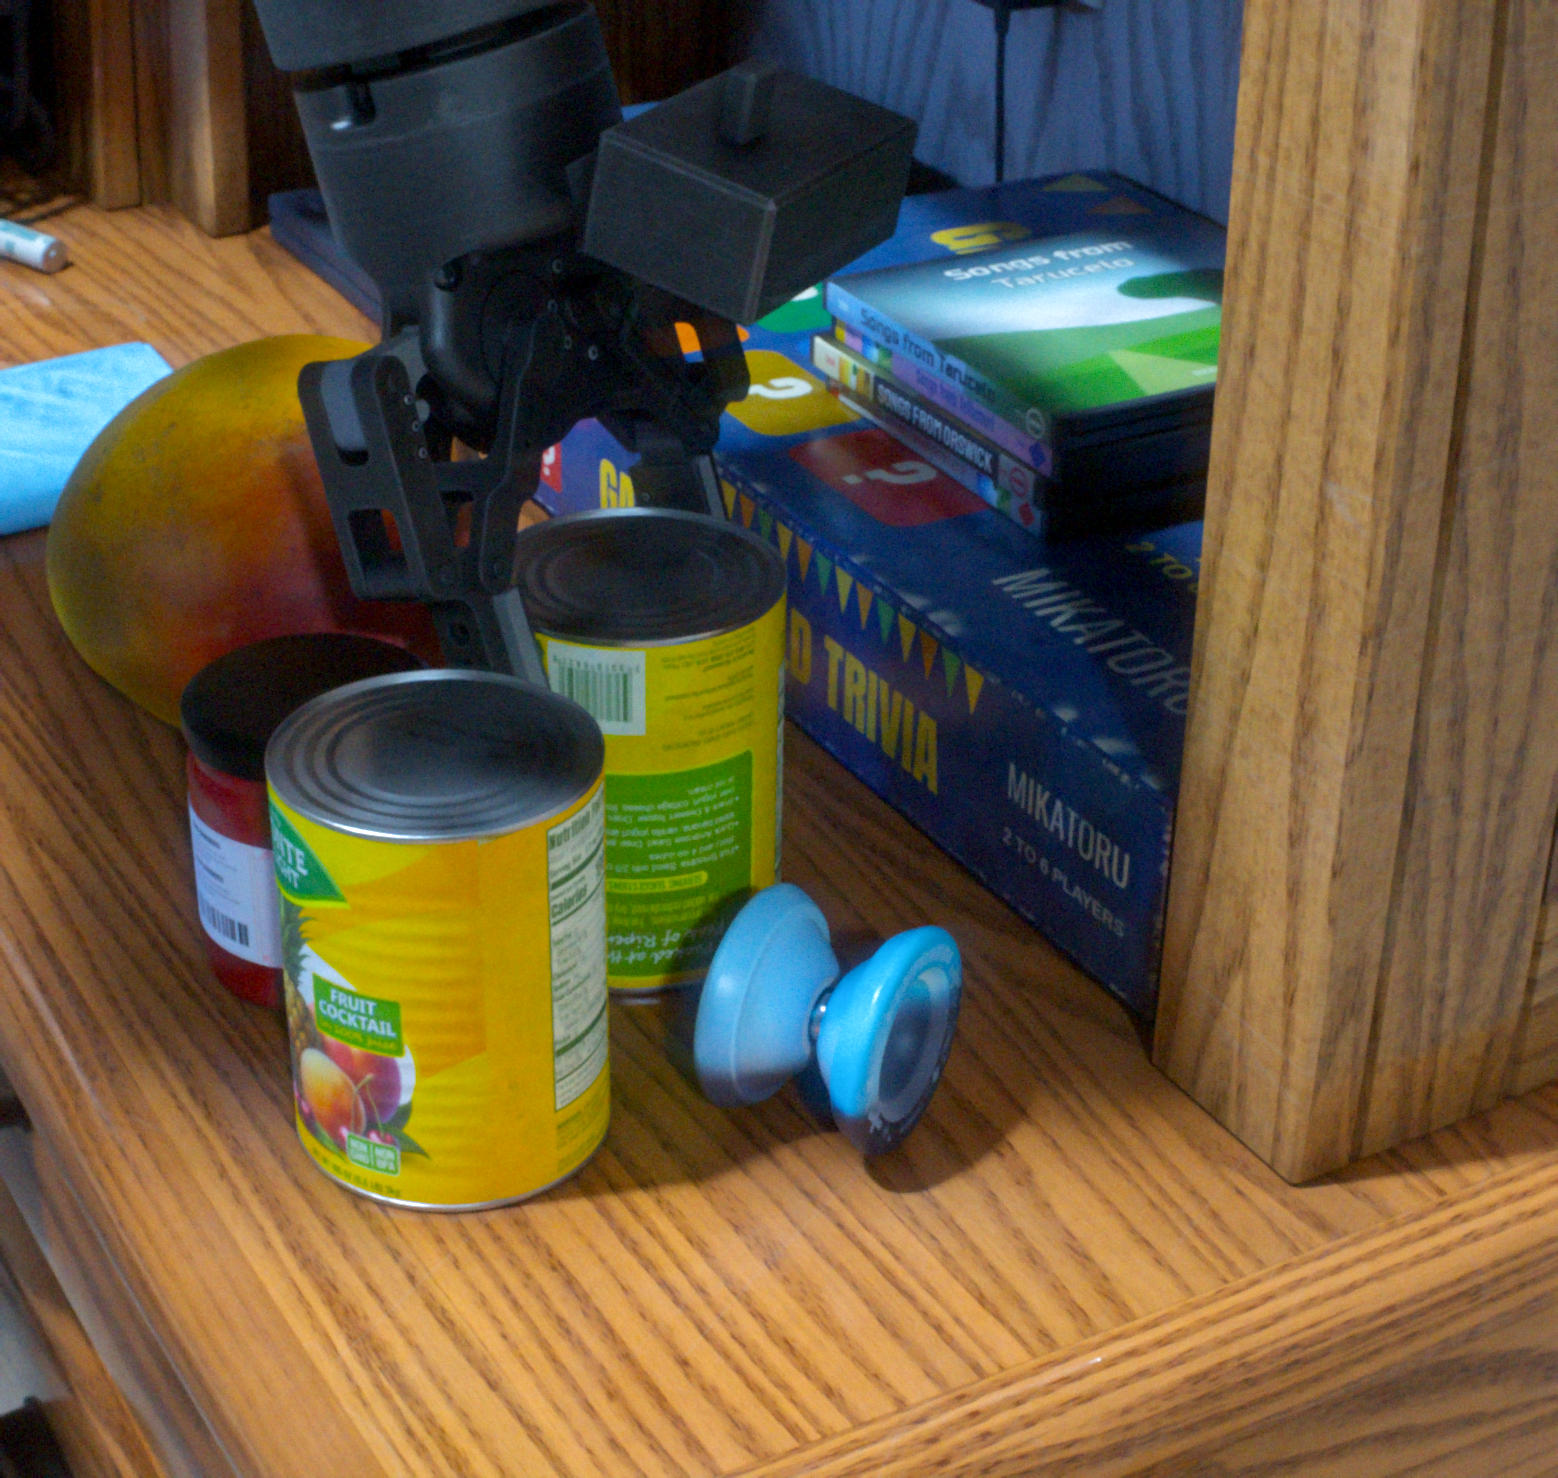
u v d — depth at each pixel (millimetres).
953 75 1213
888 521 843
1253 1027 691
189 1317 655
